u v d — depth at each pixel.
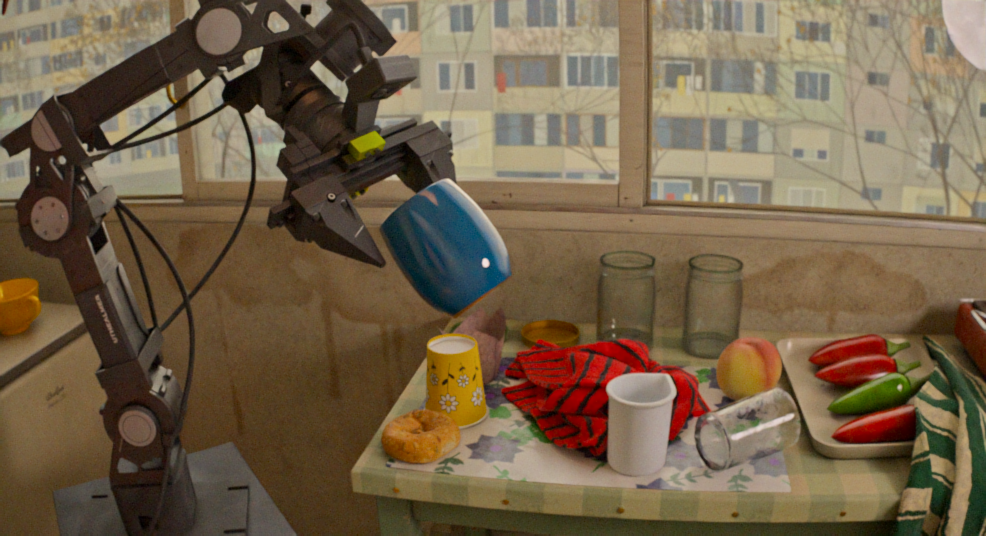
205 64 0.606
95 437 1.251
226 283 1.287
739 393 0.883
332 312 1.262
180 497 0.722
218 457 0.900
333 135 0.619
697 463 0.781
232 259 1.269
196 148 1.245
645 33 1.076
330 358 1.292
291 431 1.362
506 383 0.981
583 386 0.845
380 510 0.837
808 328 1.114
